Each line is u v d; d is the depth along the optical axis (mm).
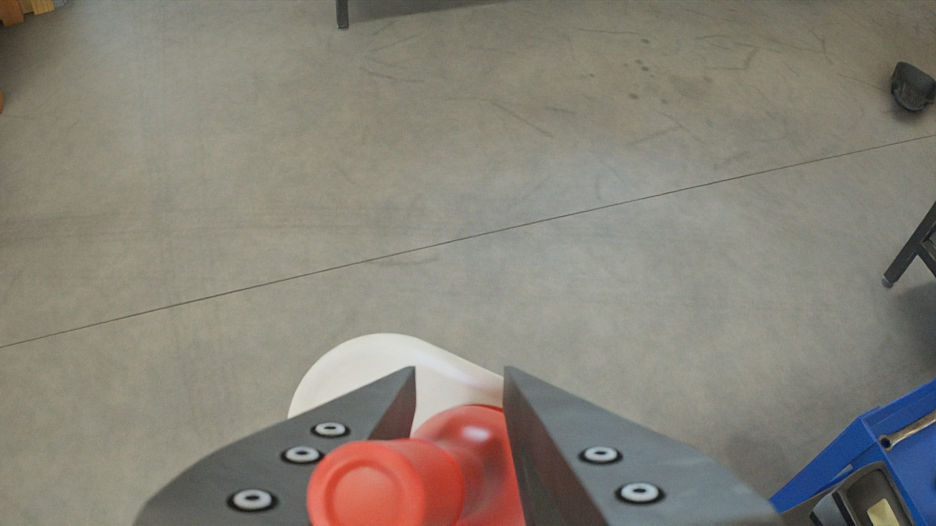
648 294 1879
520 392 124
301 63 2402
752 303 1888
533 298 1840
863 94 2627
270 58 2411
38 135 2092
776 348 1797
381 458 68
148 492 1414
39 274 1746
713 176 2203
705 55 2654
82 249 1814
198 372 1617
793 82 2609
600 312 1829
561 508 94
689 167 2219
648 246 1988
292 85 2320
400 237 1934
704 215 2087
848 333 1847
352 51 2466
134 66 2347
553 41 2605
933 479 707
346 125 2208
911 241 1833
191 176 2020
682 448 92
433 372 180
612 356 1746
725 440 1616
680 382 1712
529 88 2403
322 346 1696
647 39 2681
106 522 1356
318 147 2135
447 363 178
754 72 2619
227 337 1687
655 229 2032
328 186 2034
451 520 84
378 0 2701
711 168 2226
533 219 2016
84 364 1593
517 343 1749
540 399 118
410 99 2314
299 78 2347
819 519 443
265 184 2021
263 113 2219
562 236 1984
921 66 2863
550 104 2357
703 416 1655
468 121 2265
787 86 2585
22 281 1725
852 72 2725
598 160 2199
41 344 1612
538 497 117
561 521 113
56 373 1567
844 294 1937
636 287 1891
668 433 1620
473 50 2523
